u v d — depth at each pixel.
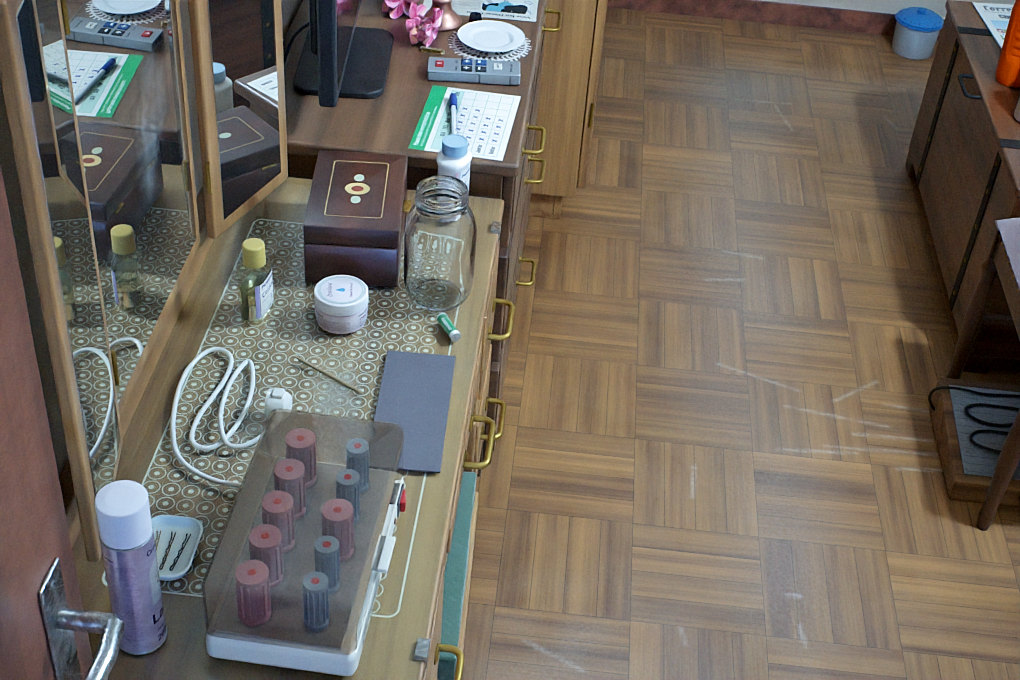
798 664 2.410
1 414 0.949
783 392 2.987
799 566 2.592
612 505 2.684
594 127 3.828
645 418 2.890
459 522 2.009
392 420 1.723
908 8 4.291
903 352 3.126
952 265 3.212
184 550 1.533
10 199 1.333
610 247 3.374
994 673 2.424
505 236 2.267
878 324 3.203
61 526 1.092
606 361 3.029
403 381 1.783
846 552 2.628
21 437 0.990
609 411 2.899
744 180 3.662
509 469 2.743
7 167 1.318
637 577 2.543
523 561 2.554
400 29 2.482
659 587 2.527
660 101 3.970
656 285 3.264
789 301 3.250
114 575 1.351
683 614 2.481
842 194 3.640
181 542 1.542
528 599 2.484
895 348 3.136
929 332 3.192
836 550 2.630
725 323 3.166
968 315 2.892
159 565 1.513
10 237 0.930
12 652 1.021
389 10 2.512
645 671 2.376
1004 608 2.544
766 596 2.528
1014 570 2.621
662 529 2.642
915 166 3.652
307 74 2.303
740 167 3.713
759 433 2.877
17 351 0.964
